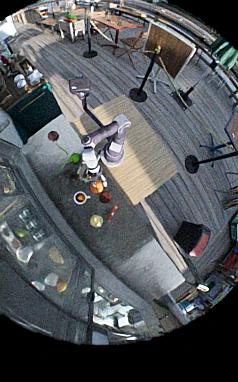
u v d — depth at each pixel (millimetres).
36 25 2274
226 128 1042
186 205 1659
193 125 1819
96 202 709
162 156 920
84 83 484
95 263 607
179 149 1757
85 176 710
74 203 705
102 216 701
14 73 802
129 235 690
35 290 210
